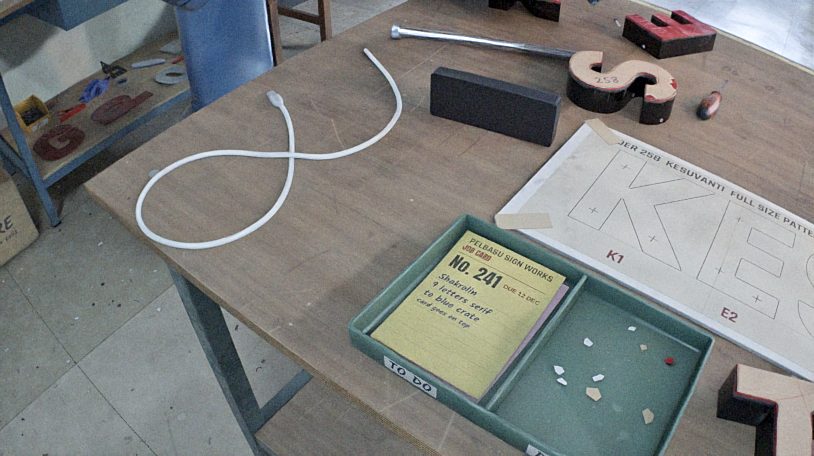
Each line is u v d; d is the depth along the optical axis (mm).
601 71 835
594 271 549
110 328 1482
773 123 756
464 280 532
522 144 694
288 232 588
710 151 696
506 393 445
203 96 1645
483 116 702
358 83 798
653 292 523
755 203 615
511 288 524
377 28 931
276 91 787
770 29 3086
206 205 618
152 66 2165
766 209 608
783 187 647
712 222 591
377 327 500
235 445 1256
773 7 3420
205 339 850
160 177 656
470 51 869
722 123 746
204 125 732
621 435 421
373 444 1046
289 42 2683
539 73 823
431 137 703
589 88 730
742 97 805
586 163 661
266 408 1109
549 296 516
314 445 1042
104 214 1819
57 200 1879
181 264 556
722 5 3297
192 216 606
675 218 595
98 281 1605
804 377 445
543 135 681
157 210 614
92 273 1628
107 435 1249
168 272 1634
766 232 580
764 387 402
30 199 1888
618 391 450
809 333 479
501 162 669
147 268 1645
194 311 801
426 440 428
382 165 664
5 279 1601
